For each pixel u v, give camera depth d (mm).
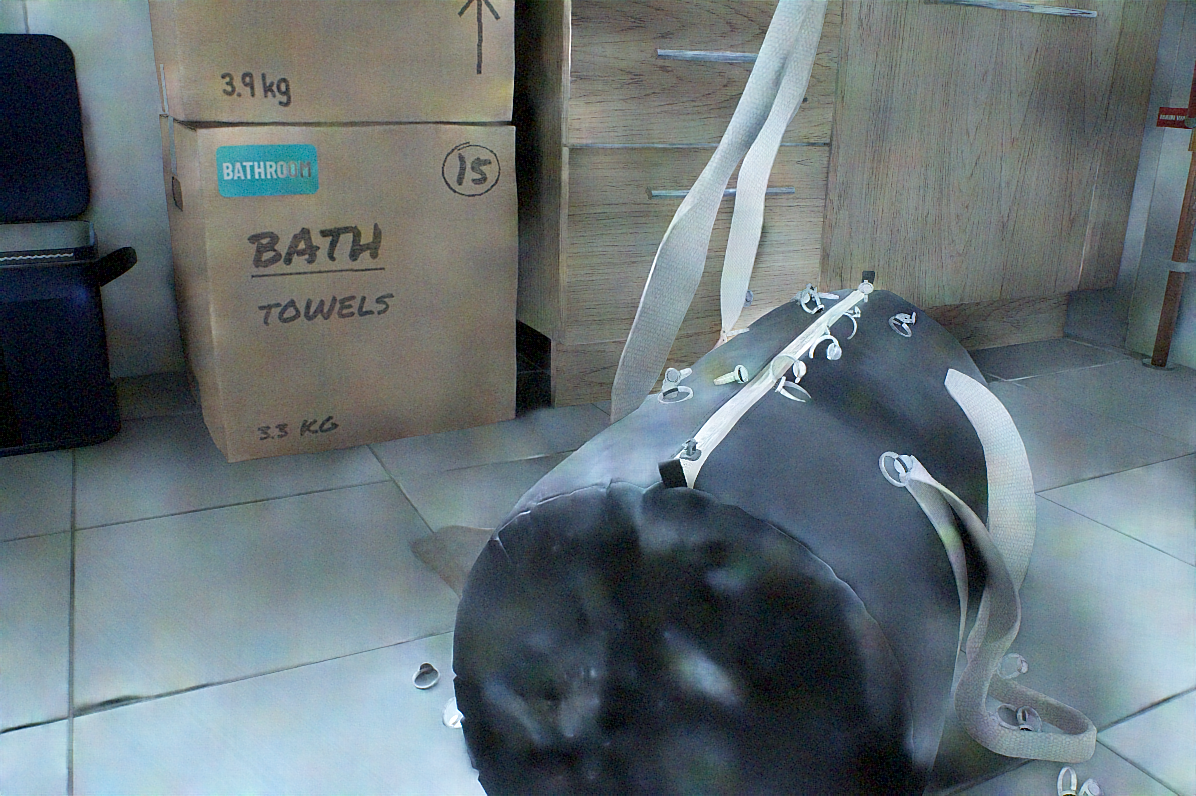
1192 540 930
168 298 1319
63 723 627
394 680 685
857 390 575
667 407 524
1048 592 827
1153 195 1530
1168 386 1416
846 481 469
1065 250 1508
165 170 1184
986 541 532
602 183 1114
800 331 666
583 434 1163
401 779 589
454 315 1118
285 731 628
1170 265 1464
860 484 475
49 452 1064
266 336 1019
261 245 990
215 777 584
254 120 956
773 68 560
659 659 450
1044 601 813
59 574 811
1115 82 1453
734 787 451
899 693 416
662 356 599
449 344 1125
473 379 1153
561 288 1143
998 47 1326
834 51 1206
